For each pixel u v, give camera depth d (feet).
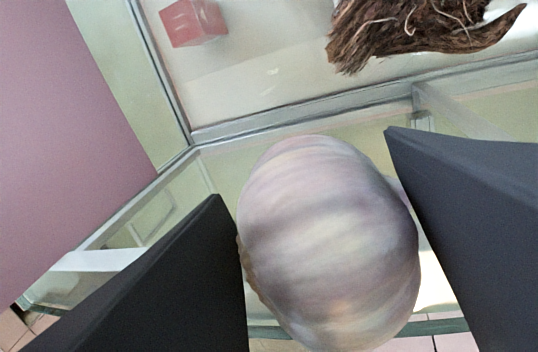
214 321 0.170
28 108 0.224
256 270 0.170
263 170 0.174
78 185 0.251
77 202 0.245
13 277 0.177
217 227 0.216
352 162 0.171
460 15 0.197
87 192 0.258
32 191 0.211
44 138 0.233
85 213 0.249
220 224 0.222
